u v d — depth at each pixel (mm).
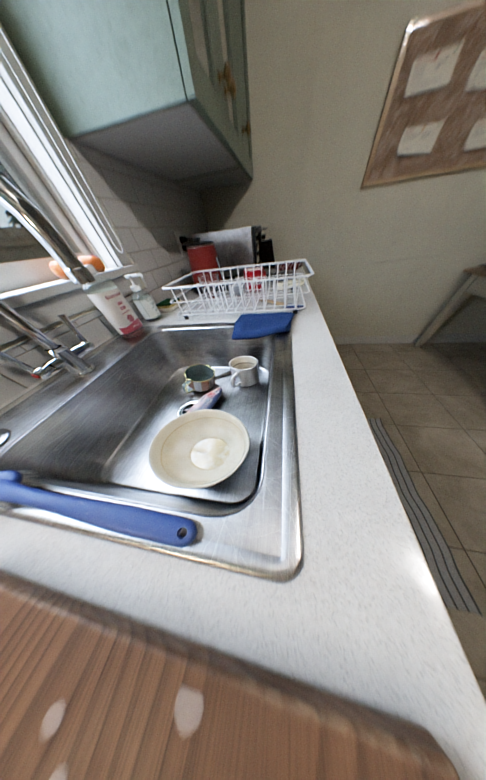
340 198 1057
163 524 162
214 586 141
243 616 128
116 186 565
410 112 806
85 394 378
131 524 163
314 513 169
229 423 411
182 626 128
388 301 1491
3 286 387
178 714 95
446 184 962
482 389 1247
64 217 487
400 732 89
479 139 834
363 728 88
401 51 705
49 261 460
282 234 1230
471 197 987
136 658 110
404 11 658
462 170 911
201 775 84
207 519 173
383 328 1695
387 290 1424
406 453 978
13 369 366
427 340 1721
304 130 888
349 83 778
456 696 99
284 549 151
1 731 97
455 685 102
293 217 1152
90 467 385
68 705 101
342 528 159
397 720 94
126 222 608
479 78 725
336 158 943
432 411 1159
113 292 457
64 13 317
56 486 218
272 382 316
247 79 774
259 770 83
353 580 135
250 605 132
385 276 1348
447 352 1597
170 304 710
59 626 123
